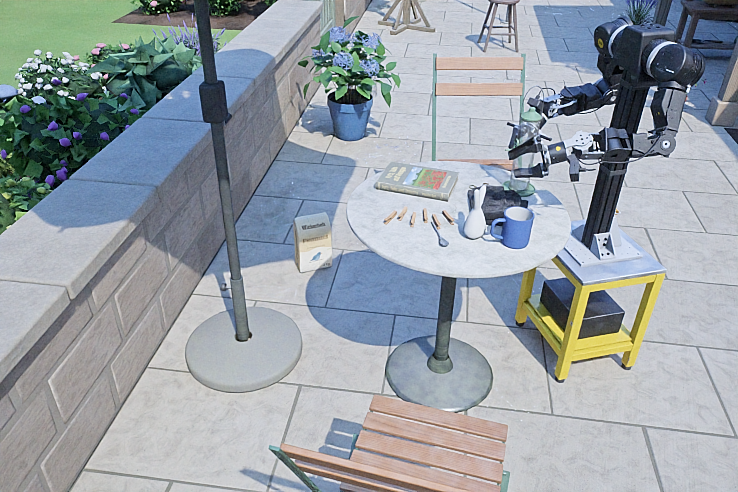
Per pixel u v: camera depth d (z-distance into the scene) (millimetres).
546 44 6117
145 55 3609
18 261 1867
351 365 2403
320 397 2267
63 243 1950
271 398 2260
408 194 2044
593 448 2099
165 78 3585
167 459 2036
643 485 1985
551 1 7669
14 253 1901
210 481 1970
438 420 1604
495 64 2813
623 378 2370
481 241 1819
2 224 2217
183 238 2612
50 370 1784
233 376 2269
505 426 1591
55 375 1804
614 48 1921
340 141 4147
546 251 1781
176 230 2535
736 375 2395
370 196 2035
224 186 2034
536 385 2331
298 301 2725
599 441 2124
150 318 2375
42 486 1802
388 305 2712
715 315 2691
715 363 2447
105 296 2034
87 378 1975
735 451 2101
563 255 2208
